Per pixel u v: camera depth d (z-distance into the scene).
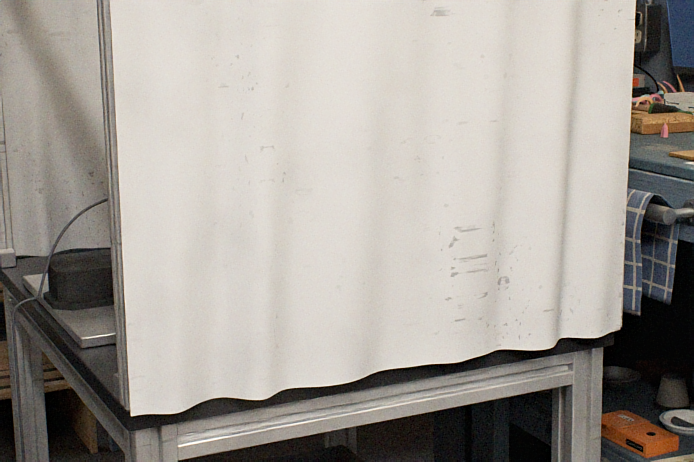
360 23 1.355
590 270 1.572
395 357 1.474
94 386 1.477
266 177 1.332
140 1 1.253
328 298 1.401
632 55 1.537
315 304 1.399
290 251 1.377
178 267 1.312
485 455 2.425
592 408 1.651
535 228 1.515
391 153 1.411
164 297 1.313
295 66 1.337
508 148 1.488
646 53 2.716
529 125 1.492
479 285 1.496
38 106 2.092
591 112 1.537
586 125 1.540
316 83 1.356
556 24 1.475
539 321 1.533
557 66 1.483
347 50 1.358
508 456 2.412
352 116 1.371
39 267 2.044
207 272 1.343
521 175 1.502
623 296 1.751
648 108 2.390
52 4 2.083
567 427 1.652
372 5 1.357
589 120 1.539
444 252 1.470
